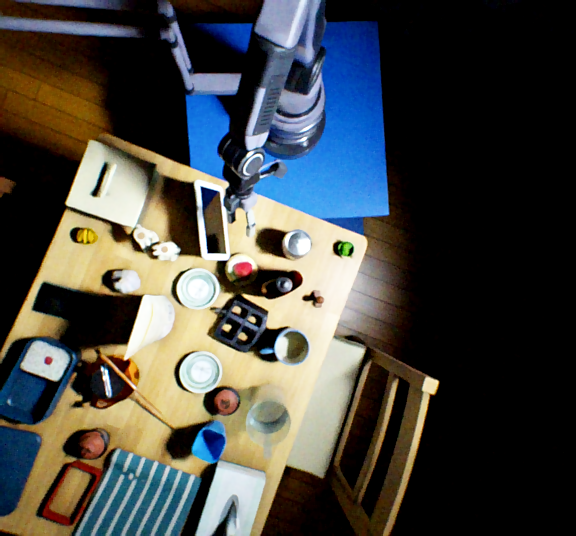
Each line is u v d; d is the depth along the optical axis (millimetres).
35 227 1394
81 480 1084
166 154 1818
